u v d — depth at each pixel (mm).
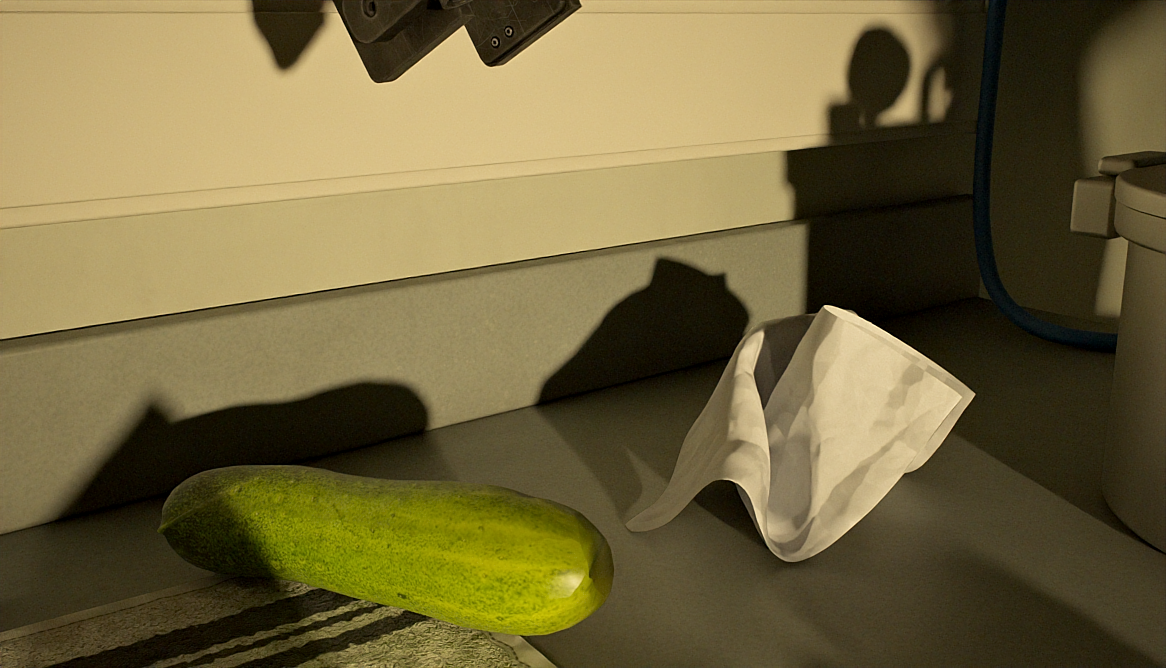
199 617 368
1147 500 415
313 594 381
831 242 698
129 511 460
